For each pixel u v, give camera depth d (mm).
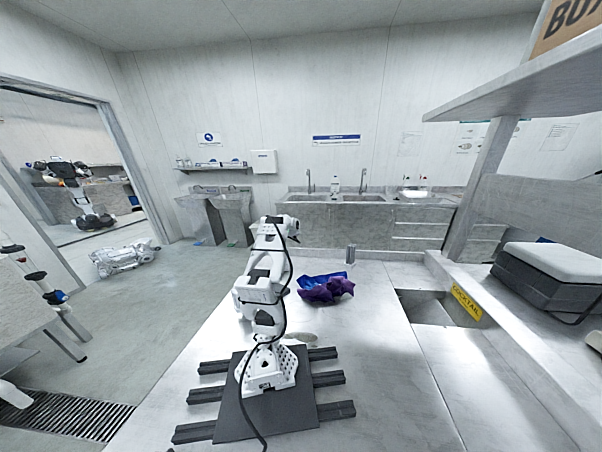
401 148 2147
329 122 2117
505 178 474
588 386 306
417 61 1798
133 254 2158
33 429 894
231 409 316
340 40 1793
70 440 857
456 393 351
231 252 2585
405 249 2067
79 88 1787
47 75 1588
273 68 1952
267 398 330
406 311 677
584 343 439
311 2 1435
